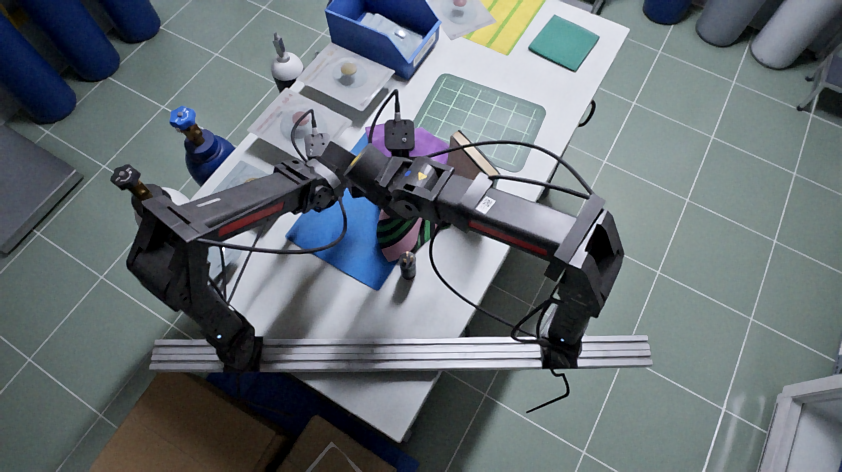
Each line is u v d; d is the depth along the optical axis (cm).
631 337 96.3
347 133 120.4
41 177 210.7
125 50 252.4
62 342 188.5
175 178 219.7
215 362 94.7
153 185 117.1
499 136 119.8
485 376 183.7
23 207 204.4
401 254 98.4
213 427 139.5
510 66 129.6
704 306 195.0
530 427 176.1
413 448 173.2
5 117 232.7
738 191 217.3
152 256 60.0
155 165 222.6
